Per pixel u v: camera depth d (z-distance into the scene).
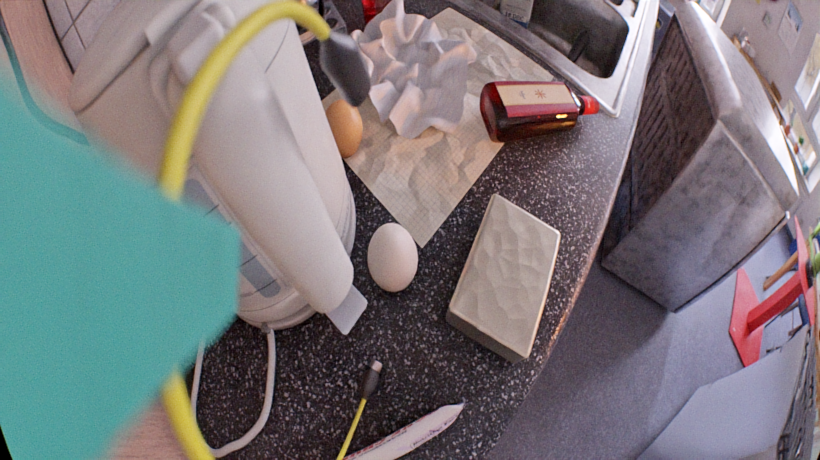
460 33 0.420
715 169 0.557
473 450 0.192
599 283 1.197
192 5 0.068
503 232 0.236
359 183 0.301
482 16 0.441
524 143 0.324
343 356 0.227
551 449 0.899
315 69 0.387
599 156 0.317
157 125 0.080
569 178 0.303
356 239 0.274
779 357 0.284
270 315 0.204
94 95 0.054
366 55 0.364
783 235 1.147
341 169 0.235
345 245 0.256
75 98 0.050
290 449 0.189
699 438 0.506
